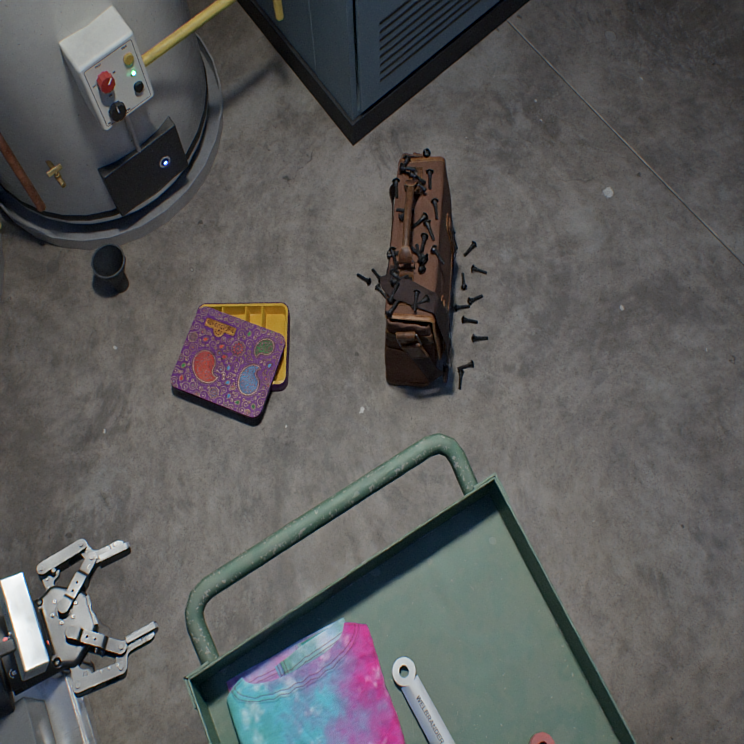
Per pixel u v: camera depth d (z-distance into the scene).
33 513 1.936
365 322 2.069
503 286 2.086
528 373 1.999
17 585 0.832
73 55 1.635
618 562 1.831
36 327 2.108
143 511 1.924
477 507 1.082
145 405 2.018
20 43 1.620
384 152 2.247
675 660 1.755
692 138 2.212
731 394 1.956
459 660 1.016
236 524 1.903
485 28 2.332
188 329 2.086
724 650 1.757
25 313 2.123
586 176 2.188
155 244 2.178
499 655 1.016
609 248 2.109
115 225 2.198
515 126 2.255
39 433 2.006
